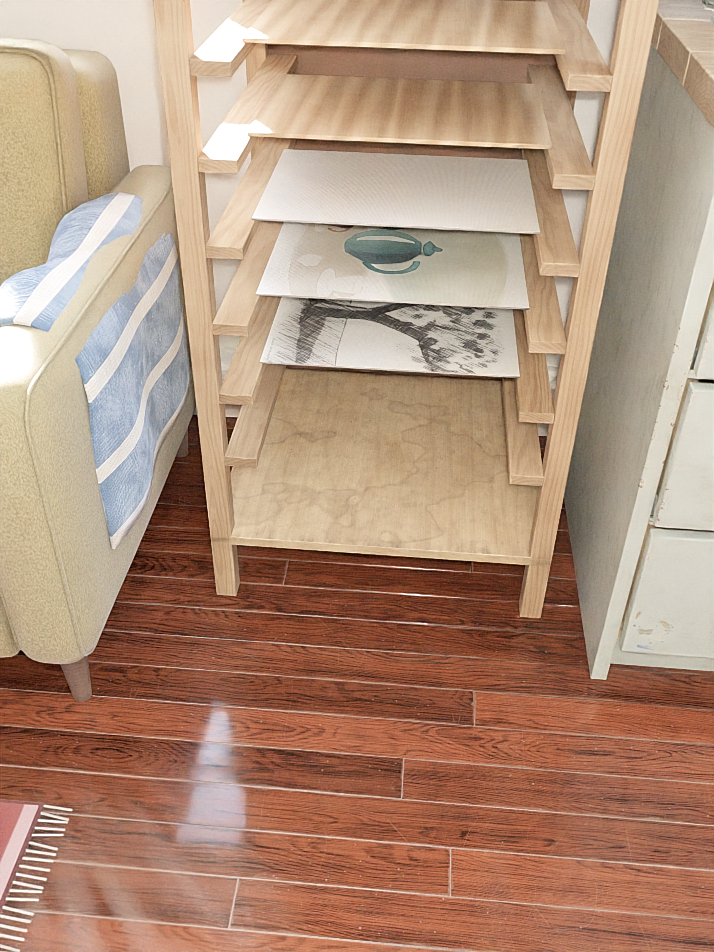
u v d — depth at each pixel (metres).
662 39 1.179
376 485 1.633
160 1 1.038
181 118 1.114
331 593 1.611
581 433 1.685
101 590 1.282
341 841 1.236
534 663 1.491
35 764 1.324
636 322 1.308
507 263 1.450
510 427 1.498
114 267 1.292
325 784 1.306
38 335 1.108
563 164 1.148
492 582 1.639
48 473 1.092
